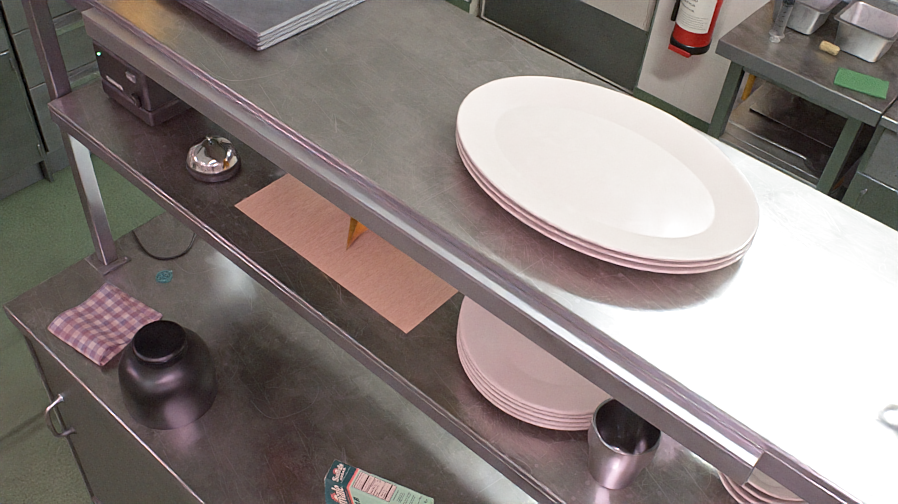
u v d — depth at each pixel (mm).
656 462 1099
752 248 945
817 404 806
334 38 1178
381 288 1271
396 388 1190
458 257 924
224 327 1737
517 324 896
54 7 2935
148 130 1488
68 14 2987
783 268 927
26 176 3258
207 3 1170
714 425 796
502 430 1117
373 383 1666
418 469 1544
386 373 1187
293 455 1547
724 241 901
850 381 827
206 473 1512
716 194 961
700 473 1092
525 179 961
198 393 1547
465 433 1126
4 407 2614
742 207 940
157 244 1882
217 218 1351
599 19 3844
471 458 1567
